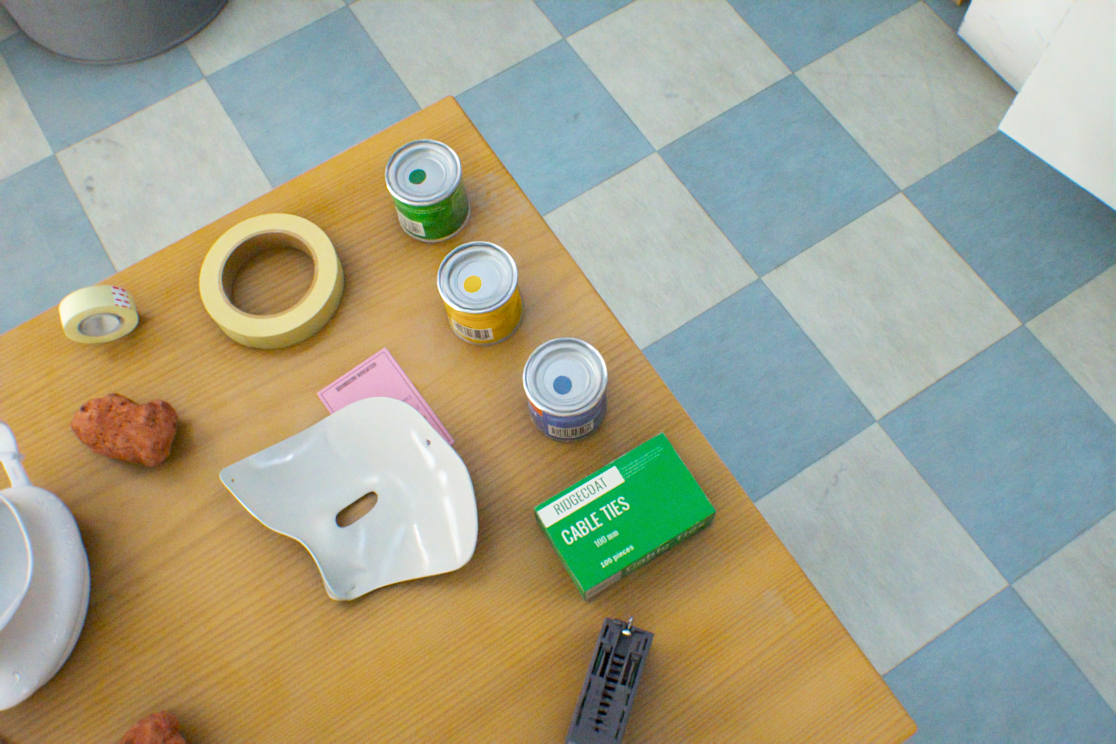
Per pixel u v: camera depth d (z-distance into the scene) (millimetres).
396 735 714
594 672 638
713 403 1629
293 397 817
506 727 714
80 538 747
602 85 1878
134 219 1803
